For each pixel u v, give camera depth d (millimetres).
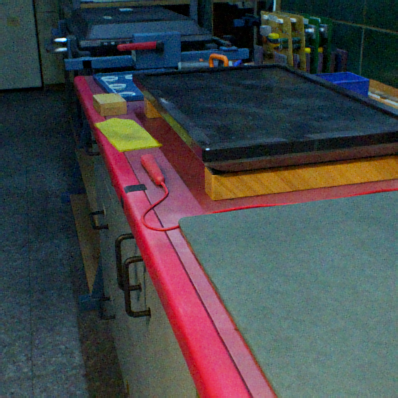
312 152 823
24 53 5259
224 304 581
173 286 627
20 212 2878
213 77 1250
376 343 513
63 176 3330
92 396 1674
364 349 505
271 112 973
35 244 2557
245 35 2356
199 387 515
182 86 1173
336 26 1679
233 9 2459
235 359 513
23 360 1828
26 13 5157
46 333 1956
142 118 1260
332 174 871
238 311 561
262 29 1634
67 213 2855
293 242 689
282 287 599
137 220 789
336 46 1691
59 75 5368
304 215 757
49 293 2186
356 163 875
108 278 1710
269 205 813
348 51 1631
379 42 1481
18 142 3949
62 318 2035
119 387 1706
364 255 657
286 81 1198
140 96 1407
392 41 1428
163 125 1206
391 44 1433
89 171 2597
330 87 1116
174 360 804
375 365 486
